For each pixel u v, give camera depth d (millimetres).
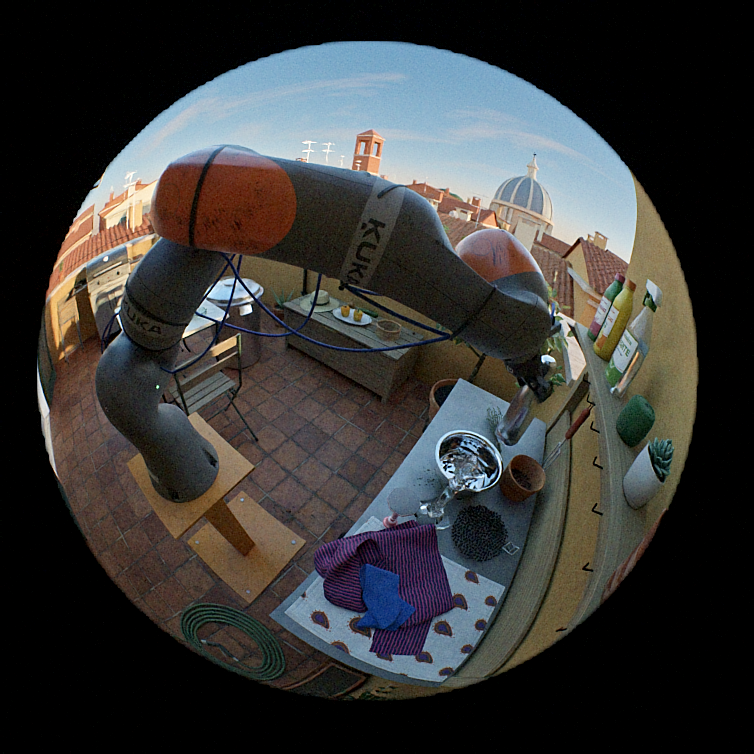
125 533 886
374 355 2023
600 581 117
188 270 297
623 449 279
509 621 341
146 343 316
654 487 151
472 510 650
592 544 320
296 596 428
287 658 651
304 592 439
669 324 296
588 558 299
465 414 978
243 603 872
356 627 385
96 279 1699
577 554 349
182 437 525
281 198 197
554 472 696
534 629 253
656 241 321
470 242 301
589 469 528
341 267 268
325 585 445
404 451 1850
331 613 408
